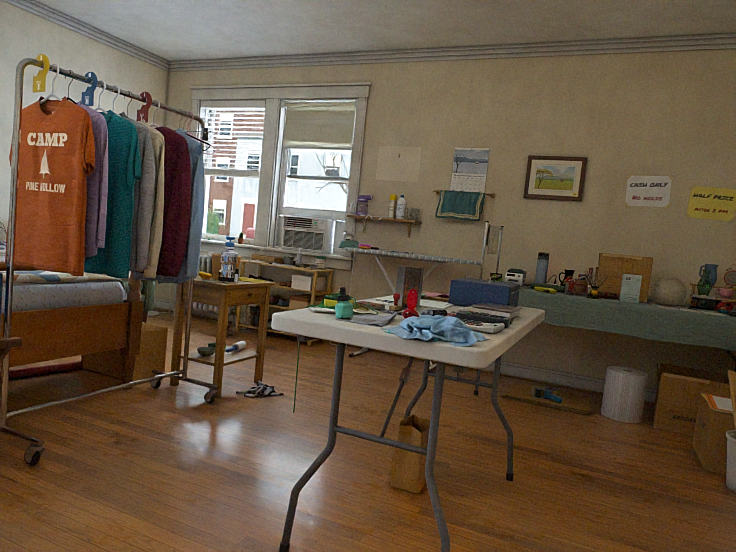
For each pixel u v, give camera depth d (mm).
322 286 4815
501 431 2958
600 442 2942
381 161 4661
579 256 4037
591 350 4022
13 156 2021
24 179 2193
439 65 4429
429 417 3071
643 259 3471
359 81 4724
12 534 1604
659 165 3806
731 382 2697
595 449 2826
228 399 3029
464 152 4361
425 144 4497
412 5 3643
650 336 3154
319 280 4742
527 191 4151
